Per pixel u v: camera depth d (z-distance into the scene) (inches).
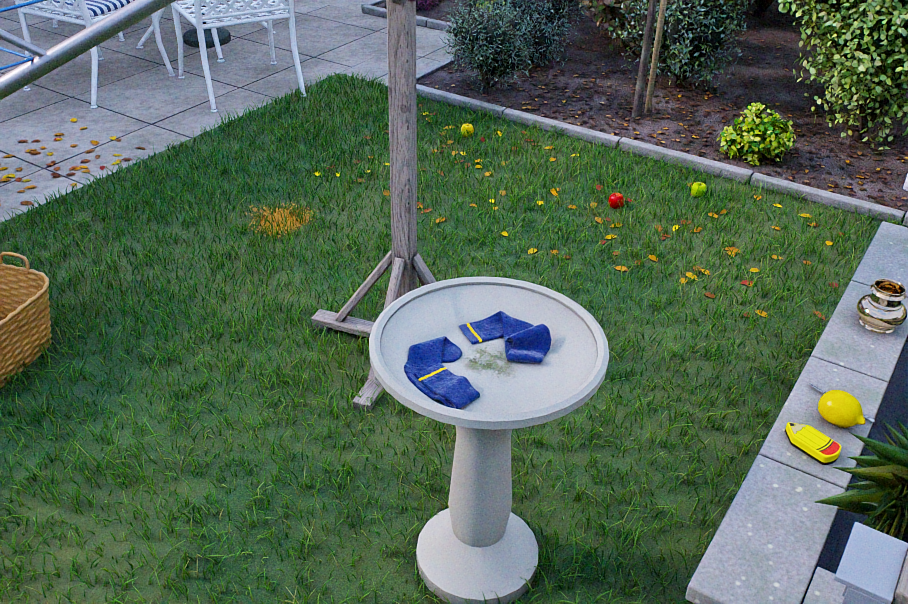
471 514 79.38
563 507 92.43
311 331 117.14
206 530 89.09
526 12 194.54
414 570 85.46
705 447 99.91
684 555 85.88
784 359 113.37
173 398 103.20
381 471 96.27
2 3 235.94
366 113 177.53
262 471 95.96
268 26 194.48
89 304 119.75
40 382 107.61
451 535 83.48
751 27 225.80
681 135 168.41
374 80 191.76
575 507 92.46
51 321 117.99
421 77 191.61
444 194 149.75
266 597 82.63
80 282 123.42
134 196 147.44
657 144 165.44
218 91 186.93
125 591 82.91
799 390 80.64
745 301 123.88
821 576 63.51
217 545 87.55
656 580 84.98
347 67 200.20
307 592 82.33
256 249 134.11
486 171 154.45
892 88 152.94
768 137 155.28
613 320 120.39
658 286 126.67
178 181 152.21
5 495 92.49
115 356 112.05
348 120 174.95
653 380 109.92
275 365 111.10
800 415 77.82
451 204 147.02
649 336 117.50
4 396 105.38
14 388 106.61
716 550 65.29
